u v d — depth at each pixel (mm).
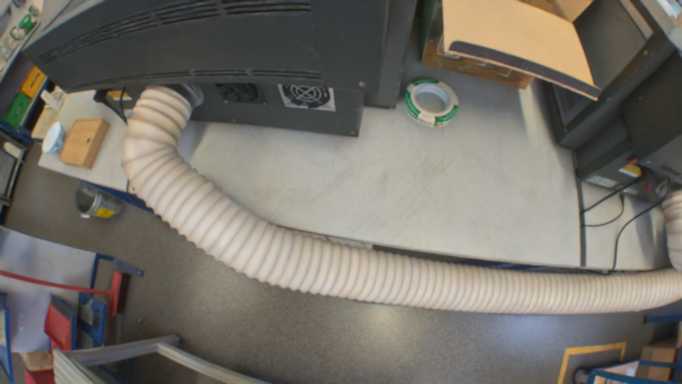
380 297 486
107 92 432
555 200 477
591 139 435
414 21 659
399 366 1104
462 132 535
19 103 1423
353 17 218
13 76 1423
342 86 319
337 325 1184
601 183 449
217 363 1124
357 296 474
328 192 504
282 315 1206
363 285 463
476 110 553
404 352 1126
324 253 460
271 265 416
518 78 544
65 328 737
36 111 1949
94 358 572
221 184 519
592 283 454
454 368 1080
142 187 358
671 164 233
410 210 486
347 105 428
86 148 537
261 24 237
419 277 490
